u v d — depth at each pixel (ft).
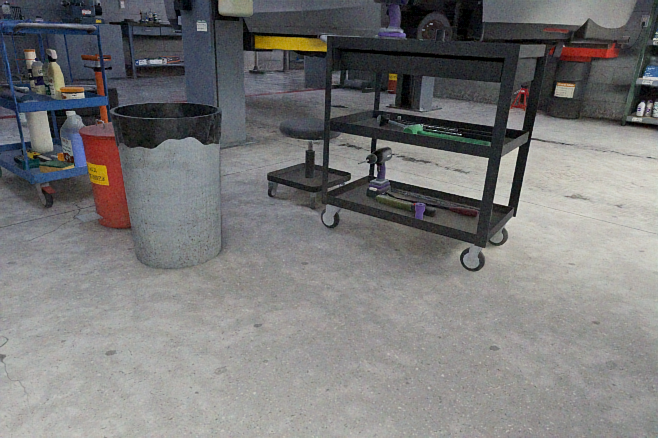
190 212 5.841
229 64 11.865
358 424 3.770
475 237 5.980
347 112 18.330
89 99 7.862
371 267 6.300
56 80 8.235
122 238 6.846
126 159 5.600
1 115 15.079
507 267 6.455
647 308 5.595
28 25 6.710
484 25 9.667
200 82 11.969
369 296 5.606
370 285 5.850
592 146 14.143
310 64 25.017
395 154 12.251
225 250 6.609
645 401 4.137
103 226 7.221
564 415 3.946
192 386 4.095
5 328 4.757
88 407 3.827
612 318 5.362
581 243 7.319
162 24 26.267
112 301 5.292
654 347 4.880
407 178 10.254
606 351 4.785
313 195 8.147
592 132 16.330
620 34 11.648
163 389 4.048
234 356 4.489
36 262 6.071
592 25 9.681
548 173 11.087
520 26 9.371
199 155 5.665
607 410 4.018
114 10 26.151
